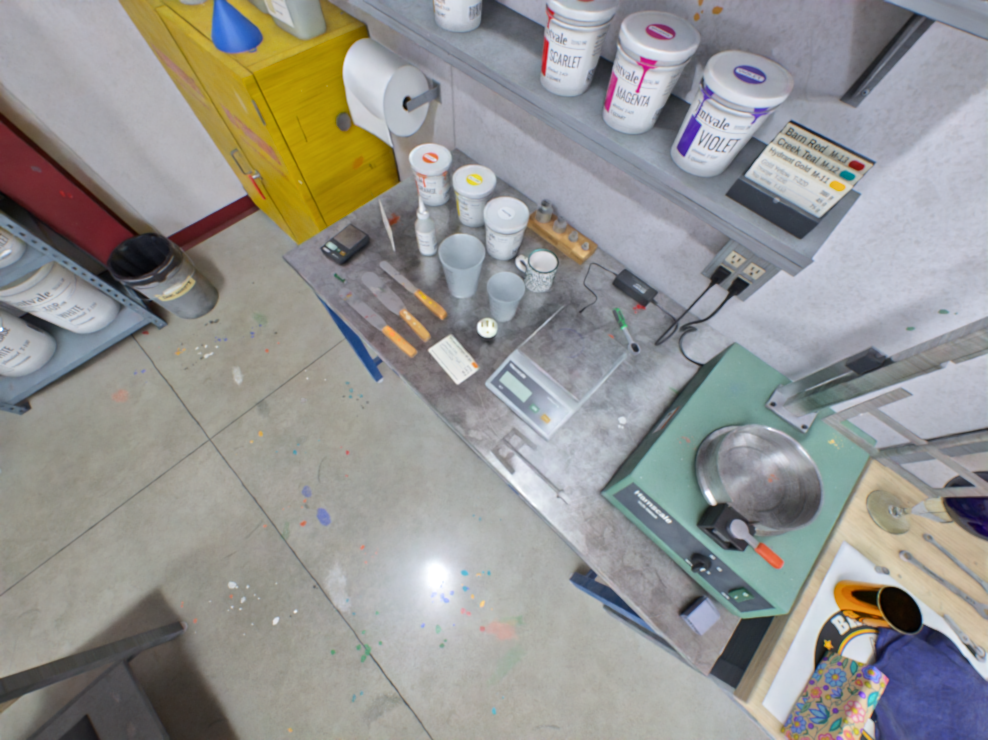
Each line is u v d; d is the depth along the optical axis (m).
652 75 0.553
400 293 0.982
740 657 0.785
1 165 1.324
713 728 1.352
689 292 0.967
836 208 0.584
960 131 0.492
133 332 1.929
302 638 1.418
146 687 1.342
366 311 0.944
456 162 1.200
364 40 1.069
